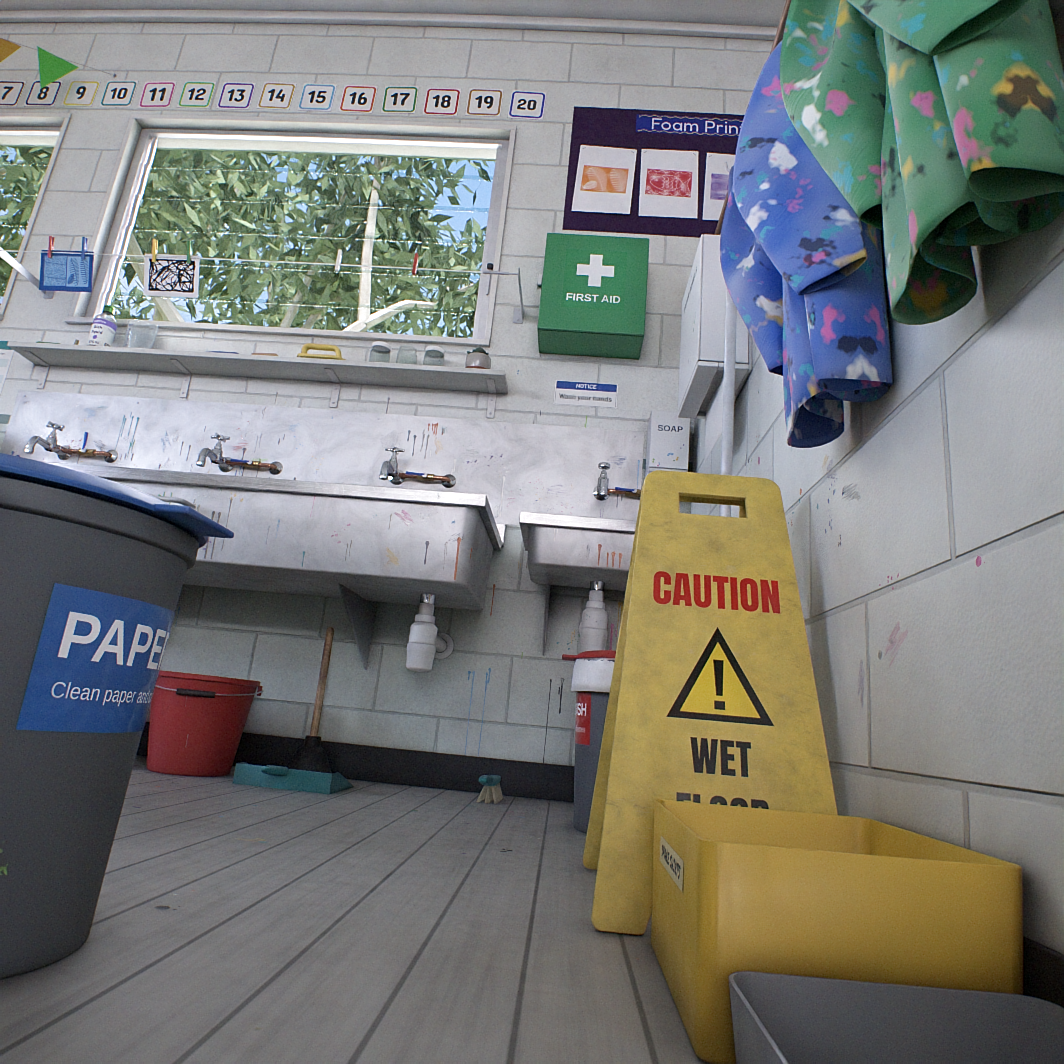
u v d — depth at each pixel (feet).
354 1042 1.547
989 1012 1.521
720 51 8.955
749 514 3.454
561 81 8.914
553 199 8.449
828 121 2.310
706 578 3.281
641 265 7.555
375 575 5.648
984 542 1.999
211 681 5.892
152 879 2.661
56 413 7.955
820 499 3.422
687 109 8.730
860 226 2.601
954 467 2.196
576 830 4.961
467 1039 1.617
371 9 9.192
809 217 2.754
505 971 2.083
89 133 8.998
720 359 5.094
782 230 2.841
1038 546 1.756
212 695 5.791
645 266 7.550
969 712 2.002
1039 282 1.824
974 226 2.036
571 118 8.755
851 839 2.540
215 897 2.523
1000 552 1.917
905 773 2.348
